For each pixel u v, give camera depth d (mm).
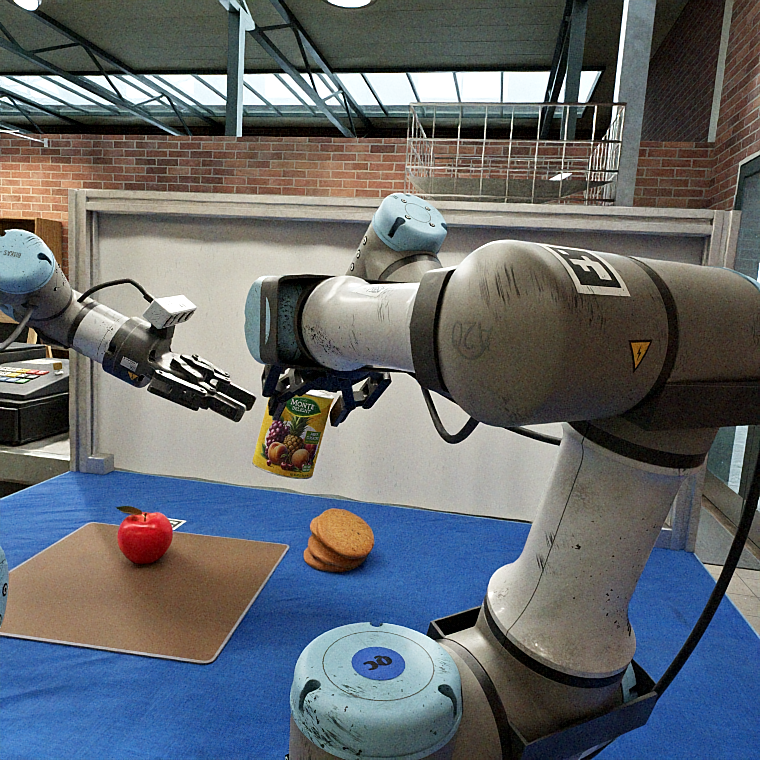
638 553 312
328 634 339
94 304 698
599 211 997
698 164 4635
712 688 663
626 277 235
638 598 858
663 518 311
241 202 1117
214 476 1255
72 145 5669
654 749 565
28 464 1429
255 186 5362
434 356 261
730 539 3420
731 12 4493
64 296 657
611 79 7804
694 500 1022
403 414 1158
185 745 535
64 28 7174
